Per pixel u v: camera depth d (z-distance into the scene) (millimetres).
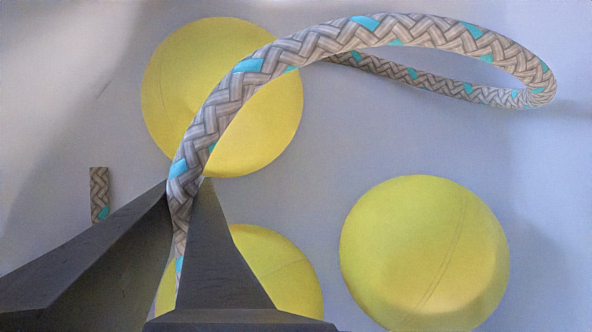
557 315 177
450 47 118
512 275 209
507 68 127
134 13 193
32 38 156
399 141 221
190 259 85
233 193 213
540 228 198
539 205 199
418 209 159
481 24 184
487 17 179
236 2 217
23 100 169
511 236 213
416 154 221
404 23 111
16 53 153
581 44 151
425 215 157
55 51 171
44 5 150
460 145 224
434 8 196
